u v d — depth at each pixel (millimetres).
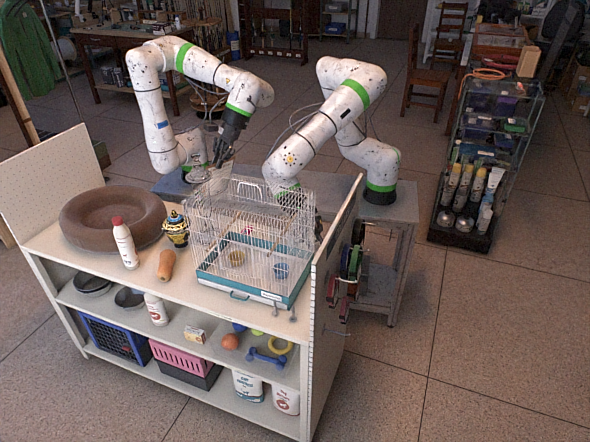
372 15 7330
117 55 4942
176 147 1692
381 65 6064
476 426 1668
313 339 1126
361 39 7504
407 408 1736
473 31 4636
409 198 1795
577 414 1699
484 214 2439
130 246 1339
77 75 5851
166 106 4748
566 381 1826
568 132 4049
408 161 3567
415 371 1882
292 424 1597
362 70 1328
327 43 7262
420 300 2240
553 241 2644
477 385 1819
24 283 2379
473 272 2416
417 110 4558
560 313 2150
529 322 2105
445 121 4294
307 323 1199
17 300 2268
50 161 1548
